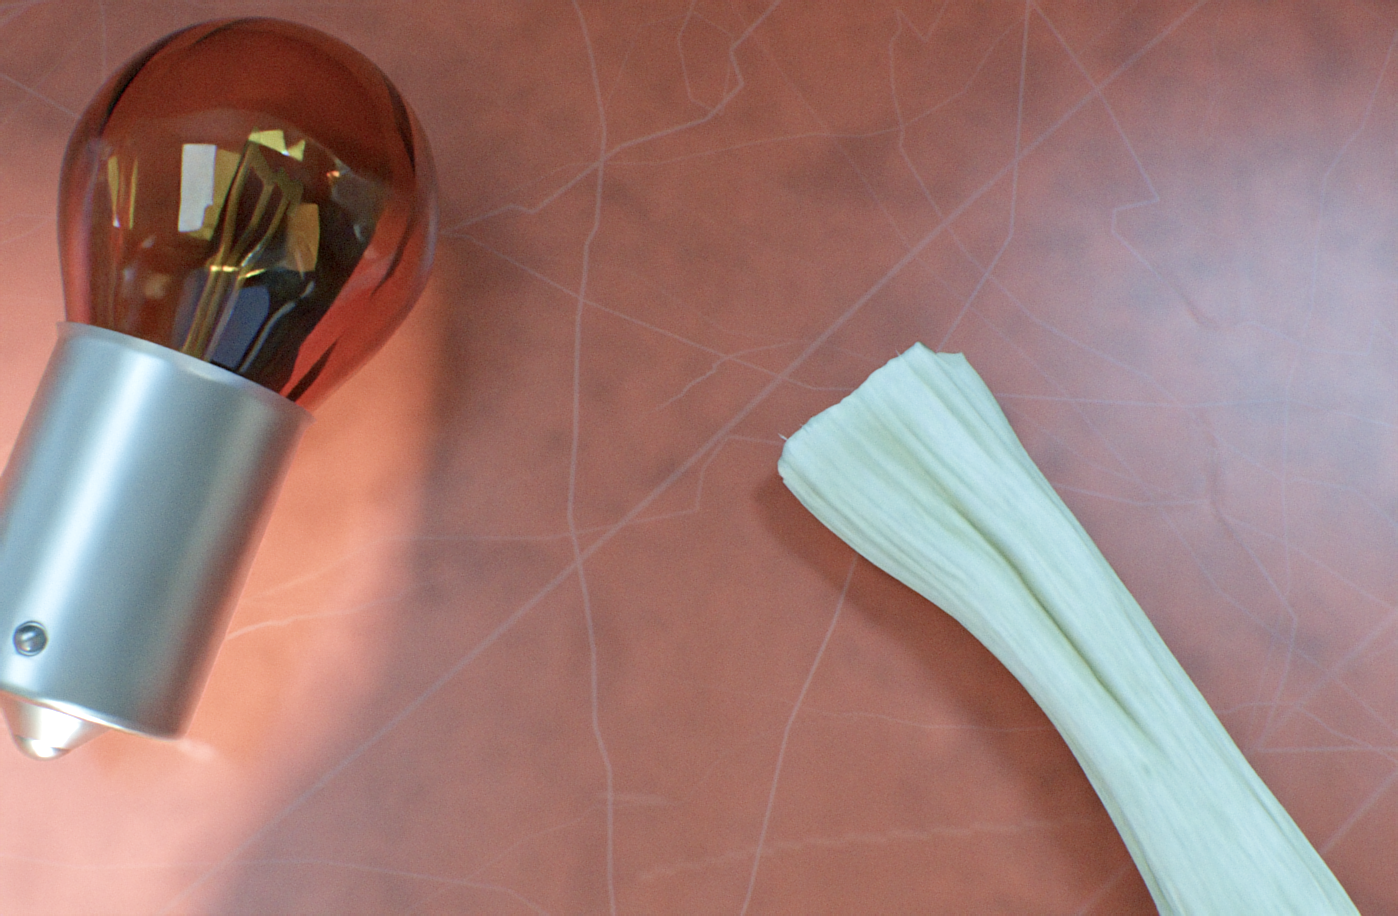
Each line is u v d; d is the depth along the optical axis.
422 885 0.116
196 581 0.108
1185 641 0.121
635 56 0.132
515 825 0.117
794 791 0.118
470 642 0.120
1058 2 0.134
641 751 0.118
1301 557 0.123
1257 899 0.109
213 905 0.115
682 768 0.118
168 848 0.116
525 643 0.120
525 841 0.116
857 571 0.122
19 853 0.116
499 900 0.115
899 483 0.117
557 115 0.131
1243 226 0.129
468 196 0.129
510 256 0.128
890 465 0.117
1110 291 0.128
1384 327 0.127
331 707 0.119
